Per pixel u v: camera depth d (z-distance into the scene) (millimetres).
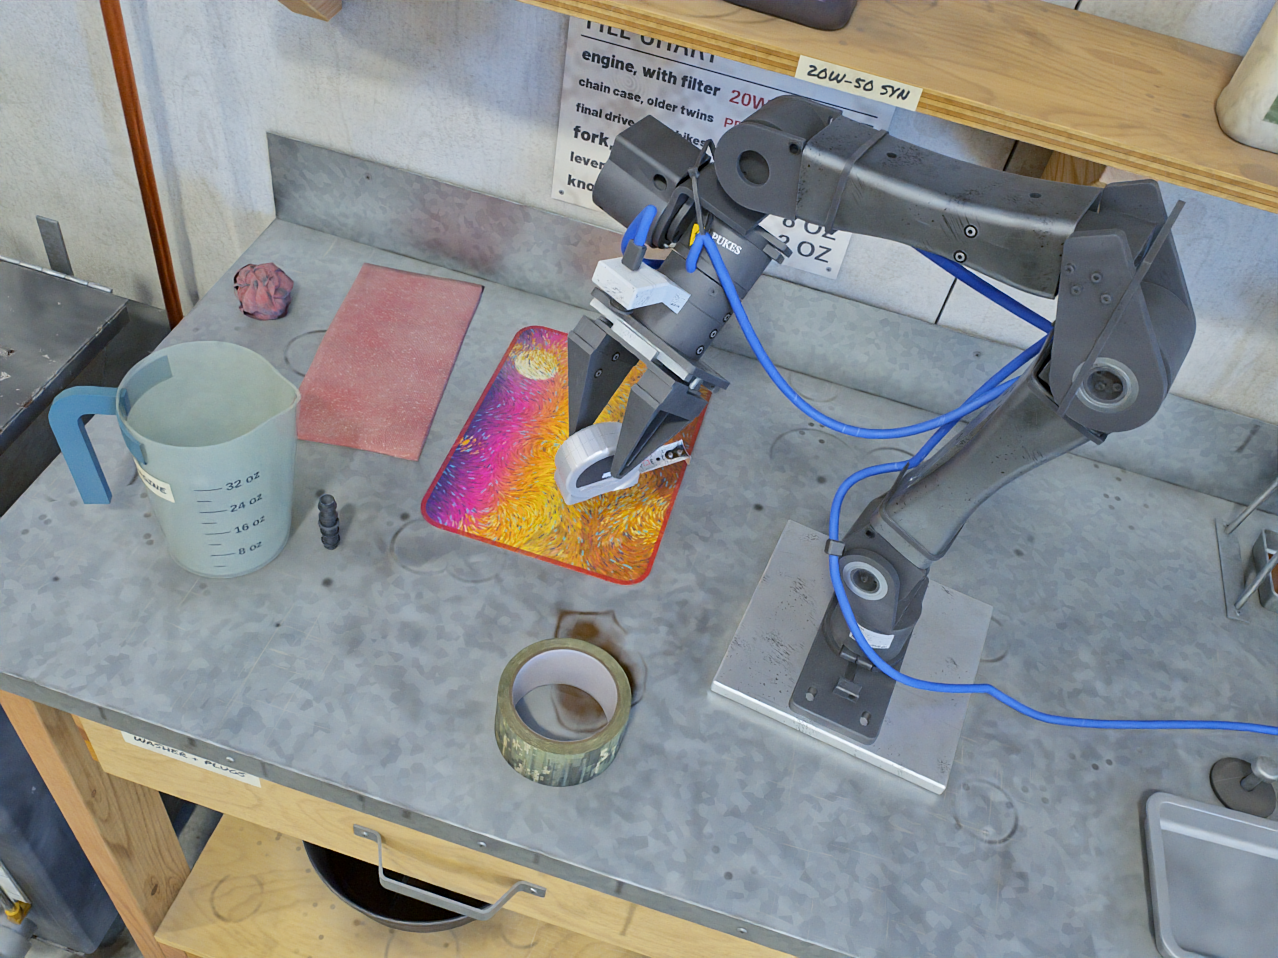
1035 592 1027
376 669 867
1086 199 618
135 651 845
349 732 828
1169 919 795
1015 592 1023
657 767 848
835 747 884
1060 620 1009
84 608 863
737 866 804
